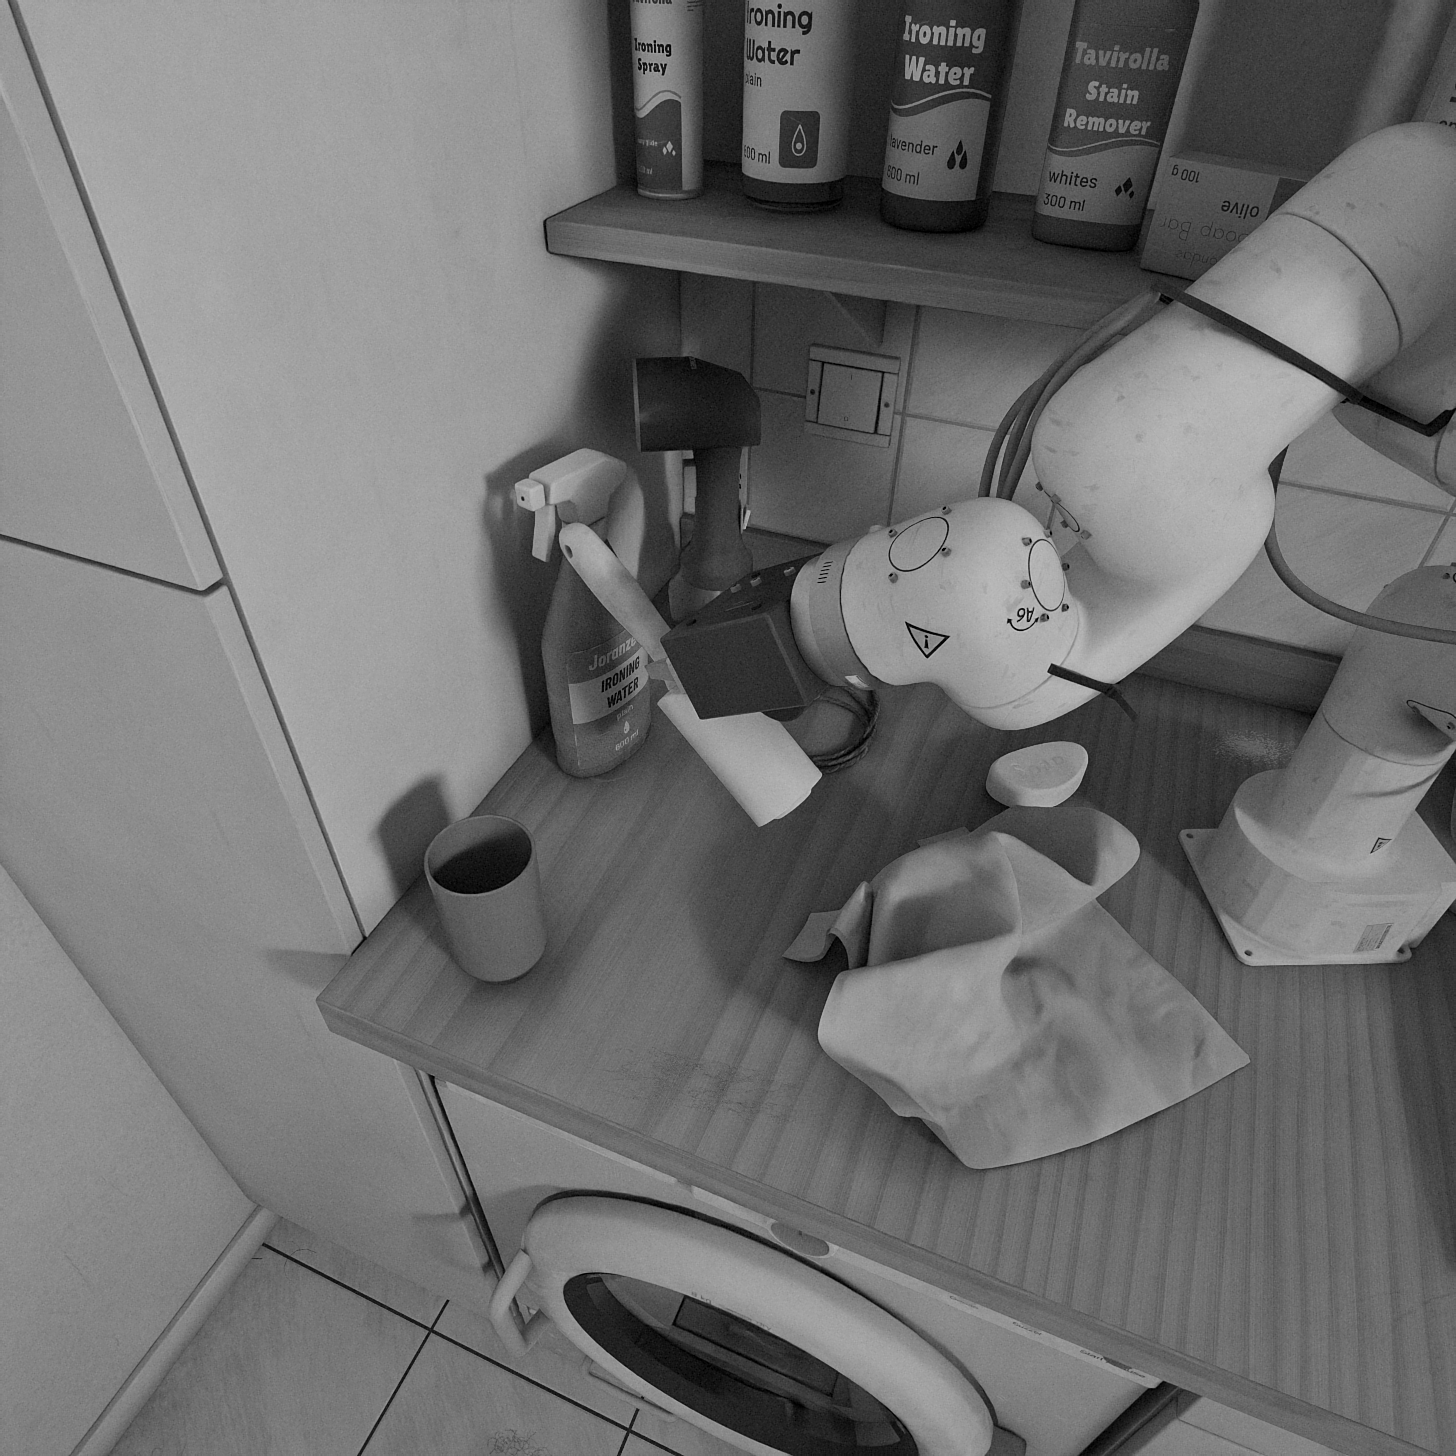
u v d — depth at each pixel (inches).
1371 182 14.38
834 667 18.83
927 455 35.76
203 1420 48.34
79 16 14.23
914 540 17.14
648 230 25.64
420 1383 49.79
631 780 32.63
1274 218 15.39
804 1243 26.71
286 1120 40.09
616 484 27.68
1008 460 19.62
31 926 36.33
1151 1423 27.53
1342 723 24.28
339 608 23.06
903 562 17.09
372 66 19.61
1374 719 23.56
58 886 33.20
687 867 29.83
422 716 27.44
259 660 21.24
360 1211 44.71
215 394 18.27
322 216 19.48
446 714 28.56
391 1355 50.72
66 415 17.53
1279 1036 25.74
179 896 29.53
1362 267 14.38
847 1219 22.07
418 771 27.98
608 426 33.17
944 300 23.73
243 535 19.79
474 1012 25.93
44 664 23.70
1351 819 25.14
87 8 14.31
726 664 20.20
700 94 26.86
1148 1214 22.24
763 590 20.71
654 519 38.83
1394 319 14.69
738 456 32.72
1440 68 21.00
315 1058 33.90
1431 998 26.67
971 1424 30.55
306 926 27.28
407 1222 42.73
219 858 26.72
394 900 28.57
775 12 23.97
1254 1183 22.79
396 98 20.44
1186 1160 23.19
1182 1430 26.03
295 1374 49.96
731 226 26.06
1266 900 27.05
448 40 21.38
